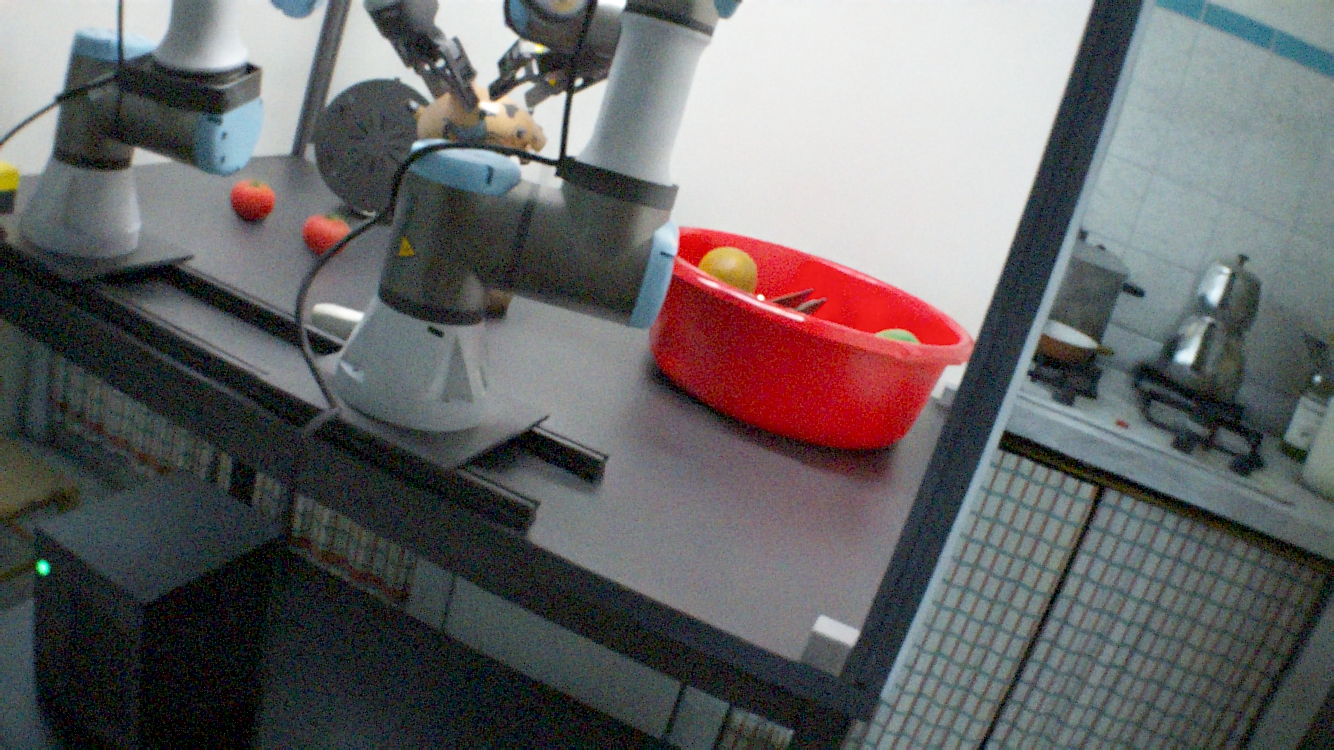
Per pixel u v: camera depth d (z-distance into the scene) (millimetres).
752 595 831
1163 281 2065
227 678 1415
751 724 1859
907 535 715
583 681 1936
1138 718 1682
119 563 1238
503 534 811
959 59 1455
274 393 877
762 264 1454
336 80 1762
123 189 1000
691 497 971
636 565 822
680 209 1615
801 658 756
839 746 767
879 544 994
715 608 795
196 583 1279
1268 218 1978
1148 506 1617
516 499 817
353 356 883
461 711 1635
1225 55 1949
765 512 988
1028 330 669
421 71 1274
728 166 1581
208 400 883
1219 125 1978
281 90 1693
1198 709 1644
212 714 1403
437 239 838
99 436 2267
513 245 844
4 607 1751
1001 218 1474
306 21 1682
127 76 918
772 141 1555
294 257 1267
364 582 2099
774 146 1556
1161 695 1658
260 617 1453
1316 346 1596
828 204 1546
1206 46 1958
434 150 824
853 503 1071
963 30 1446
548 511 862
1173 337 1918
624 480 962
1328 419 1664
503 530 811
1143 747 1676
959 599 1716
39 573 1250
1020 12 1417
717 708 1875
